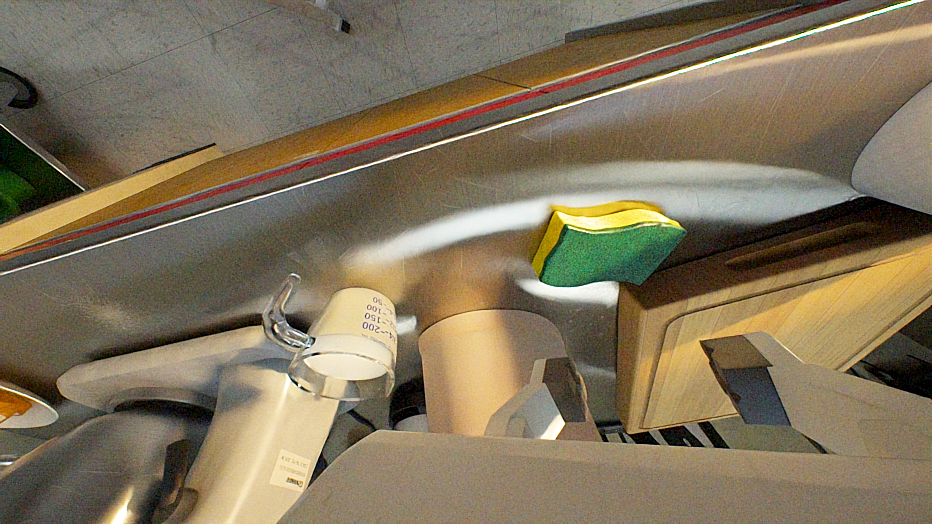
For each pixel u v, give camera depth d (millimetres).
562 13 795
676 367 319
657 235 204
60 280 236
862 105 173
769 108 171
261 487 222
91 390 302
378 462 81
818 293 235
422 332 317
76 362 322
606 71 301
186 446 218
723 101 167
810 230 232
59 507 206
